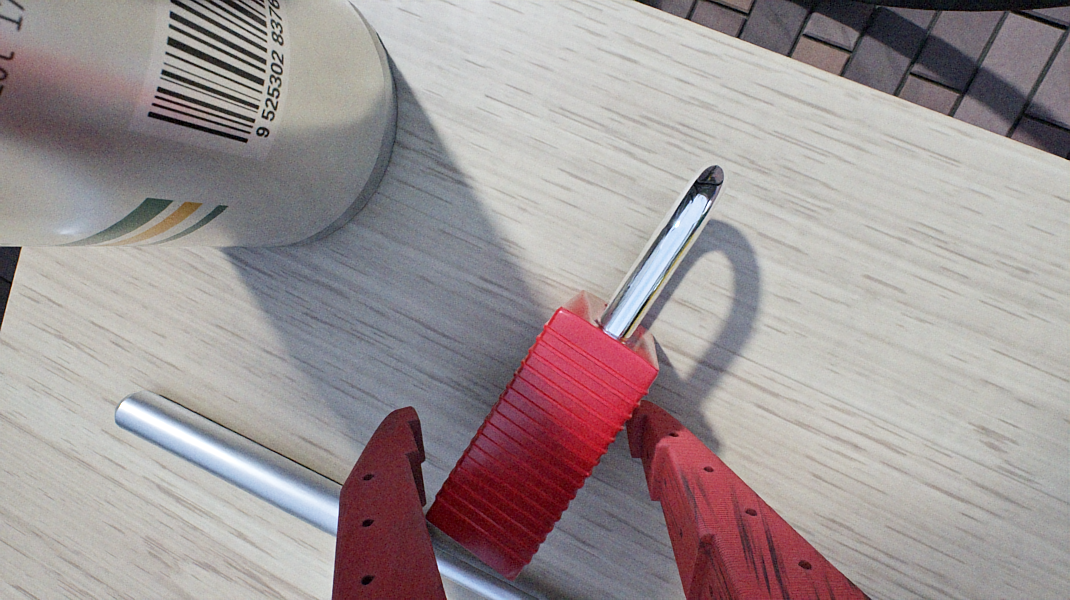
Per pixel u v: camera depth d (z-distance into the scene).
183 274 0.139
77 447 0.150
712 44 0.110
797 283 0.111
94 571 0.153
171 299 0.140
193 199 0.082
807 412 0.113
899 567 0.112
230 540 0.144
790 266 0.111
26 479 0.155
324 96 0.095
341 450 0.135
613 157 0.115
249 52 0.077
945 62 0.637
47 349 0.149
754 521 0.077
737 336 0.114
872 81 0.652
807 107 0.107
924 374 0.108
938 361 0.107
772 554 0.071
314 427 0.135
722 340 0.115
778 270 0.111
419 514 0.079
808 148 0.108
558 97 0.116
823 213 0.109
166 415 0.134
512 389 0.085
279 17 0.083
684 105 0.112
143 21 0.061
